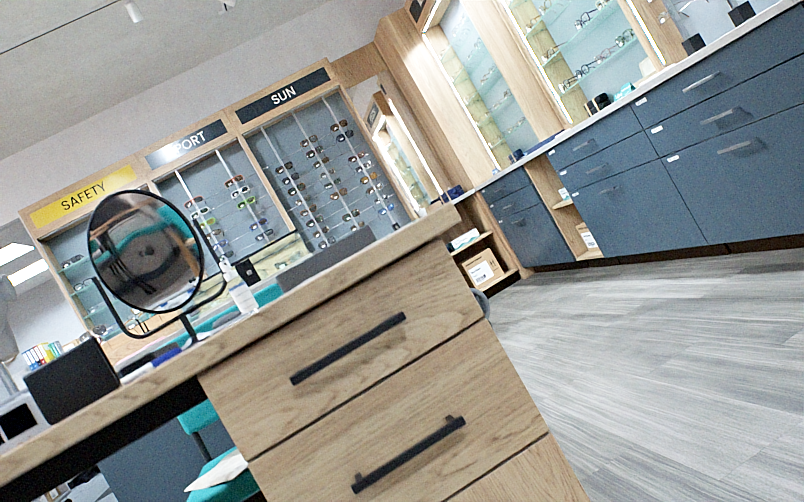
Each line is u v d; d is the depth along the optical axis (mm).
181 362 737
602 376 2101
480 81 4281
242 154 4893
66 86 4142
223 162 4724
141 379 728
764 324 1814
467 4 3877
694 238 2652
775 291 1995
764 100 1969
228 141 4722
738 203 2307
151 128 4825
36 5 3218
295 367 777
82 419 715
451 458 797
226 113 4723
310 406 776
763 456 1253
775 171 2075
